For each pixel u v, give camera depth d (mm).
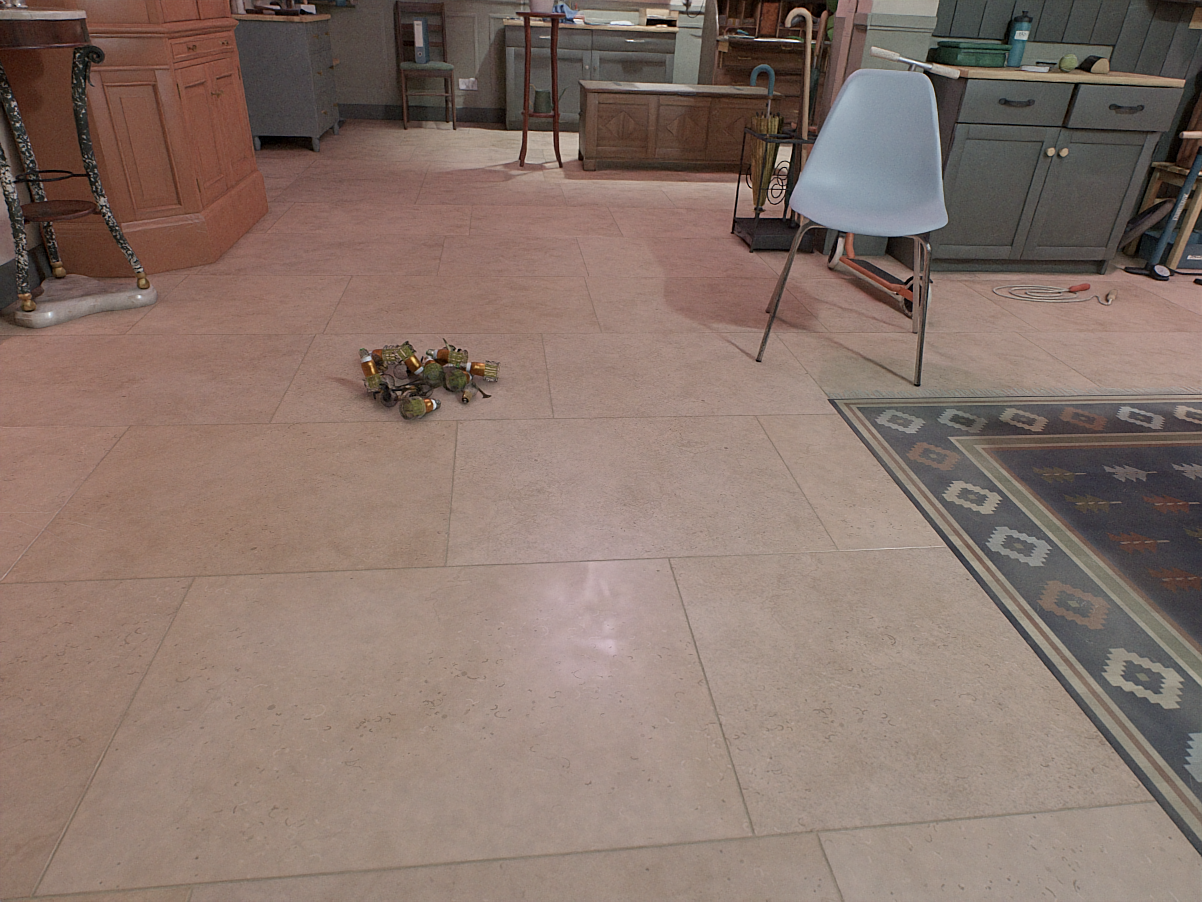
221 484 1714
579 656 1313
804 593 1480
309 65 4936
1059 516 1740
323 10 6201
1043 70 3048
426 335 2509
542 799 1075
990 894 984
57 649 1273
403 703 1209
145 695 1200
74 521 1574
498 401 2124
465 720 1187
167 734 1140
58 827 1007
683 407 2142
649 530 1635
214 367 2232
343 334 2486
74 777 1071
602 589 1465
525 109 4919
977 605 1472
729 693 1256
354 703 1205
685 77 6772
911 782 1125
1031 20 3172
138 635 1309
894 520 1708
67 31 2161
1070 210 3286
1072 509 1768
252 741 1136
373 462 1822
